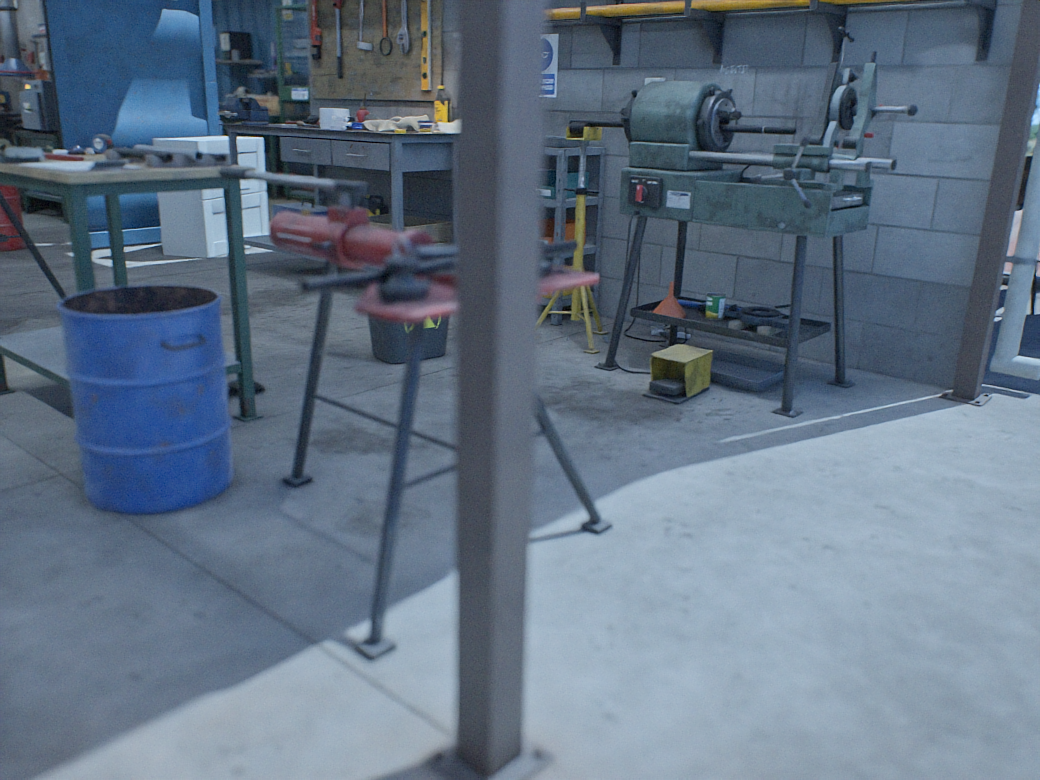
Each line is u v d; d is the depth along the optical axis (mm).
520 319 1175
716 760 1433
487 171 1100
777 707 1565
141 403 2140
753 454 2729
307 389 2285
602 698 1578
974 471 2641
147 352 2110
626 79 4119
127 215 6175
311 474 2496
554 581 1965
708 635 1776
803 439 2866
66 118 5729
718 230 3969
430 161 4540
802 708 1564
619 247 4346
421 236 1904
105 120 5922
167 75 6205
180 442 2211
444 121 4813
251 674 1617
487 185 1105
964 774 1415
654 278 4248
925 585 1988
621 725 1509
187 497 2260
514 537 1272
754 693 1602
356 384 3307
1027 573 2052
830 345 3734
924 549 2154
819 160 2950
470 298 1168
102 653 1666
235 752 1422
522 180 1117
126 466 2182
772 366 3590
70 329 2117
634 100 3459
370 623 1691
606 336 4005
